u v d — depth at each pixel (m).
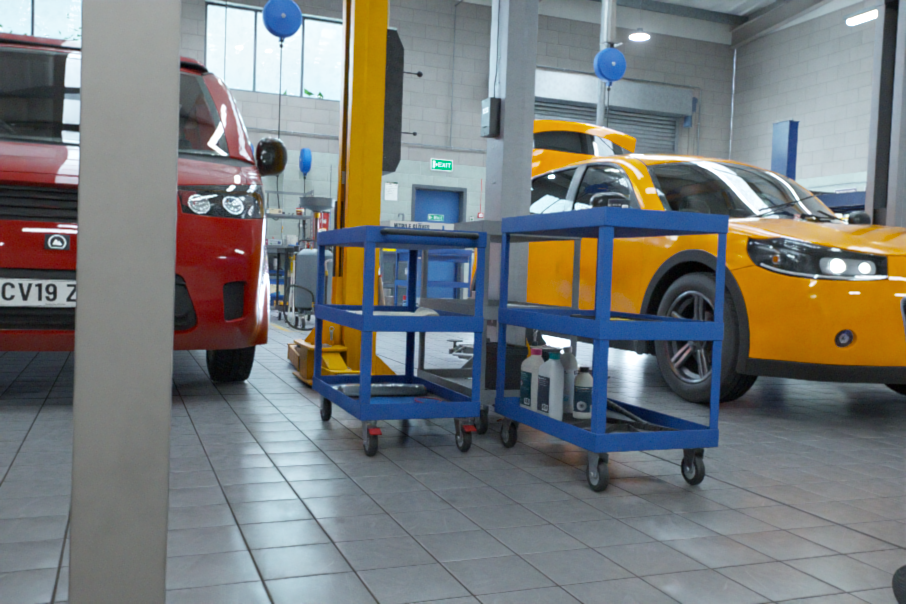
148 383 1.125
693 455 2.682
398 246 3.298
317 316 3.554
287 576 1.782
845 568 1.971
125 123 1.101
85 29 1.080
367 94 4.700
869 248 3.931
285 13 8.200
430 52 14.082
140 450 1.125
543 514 2.311
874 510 2.494
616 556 1.987
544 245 6.096
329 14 13.437
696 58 16.025
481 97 14.451
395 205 13.972
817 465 3.080
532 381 3.071
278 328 8.803
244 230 3.961
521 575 1.837
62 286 3.567
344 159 4.926
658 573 1.884
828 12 14.223
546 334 6.153
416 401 3.276
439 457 2.969
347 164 4.717
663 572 1.891
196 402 3.954
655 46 15.683
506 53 5.006
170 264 1.129
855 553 2.089
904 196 6.204
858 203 8.055
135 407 1.120
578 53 15.099
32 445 2.939
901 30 6.158
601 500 2.479
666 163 5.497
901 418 4.278
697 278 4.464
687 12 15.515
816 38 14.450
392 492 2.482
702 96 16.112
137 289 1.114
